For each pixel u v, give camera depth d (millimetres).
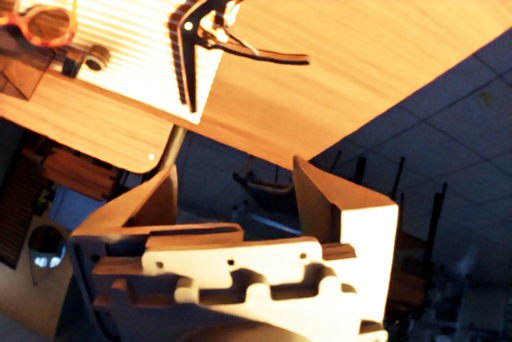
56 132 549
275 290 97
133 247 106
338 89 306
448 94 1289
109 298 94
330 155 2285
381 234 113
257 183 1723
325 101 332
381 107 308
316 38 252
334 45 253
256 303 91
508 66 981
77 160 1594
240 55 286
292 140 441
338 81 295
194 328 93
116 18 293
